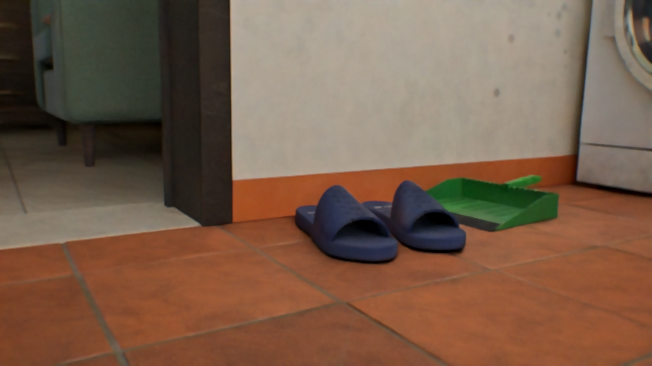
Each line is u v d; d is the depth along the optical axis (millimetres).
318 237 871
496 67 1334
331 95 1106
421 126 1239
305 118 1083
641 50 1278
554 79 1450
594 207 1225
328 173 1118
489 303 661
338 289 702
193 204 1033
